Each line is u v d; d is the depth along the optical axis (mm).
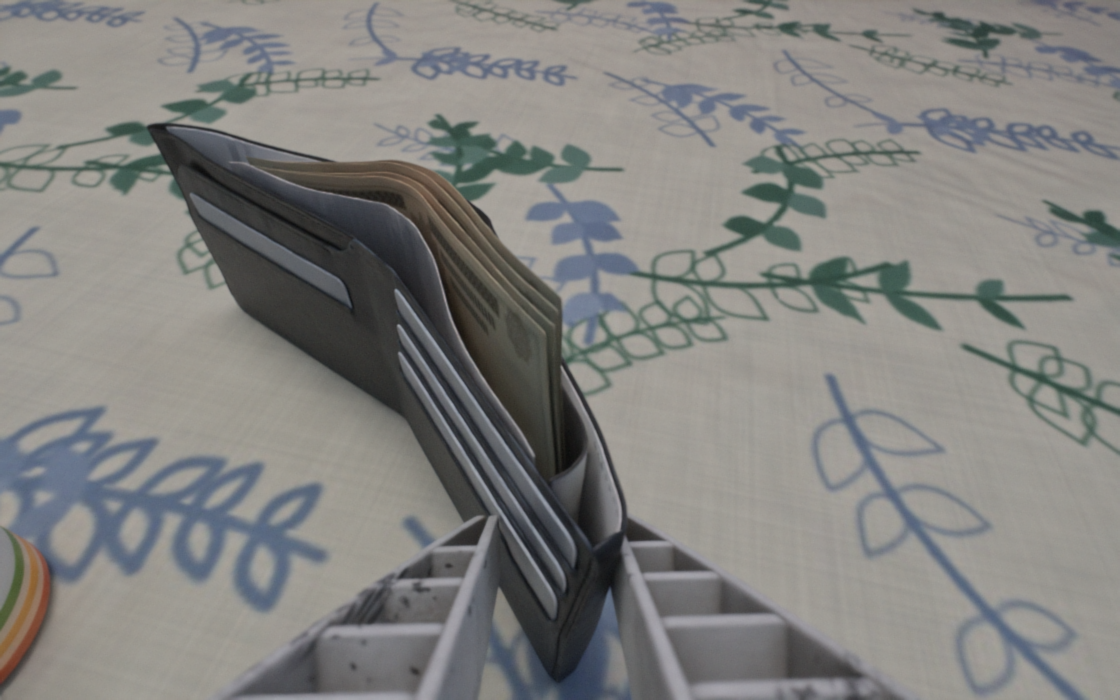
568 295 231
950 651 143
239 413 184
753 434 187
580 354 208
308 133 316
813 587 153
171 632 139
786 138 335
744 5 514
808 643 62
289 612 143
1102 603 153
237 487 166
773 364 209
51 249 238
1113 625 149
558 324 84
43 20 420
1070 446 188
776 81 394
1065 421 195
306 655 63
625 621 85
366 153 303
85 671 132
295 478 169
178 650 136
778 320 225
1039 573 158
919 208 287
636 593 74
